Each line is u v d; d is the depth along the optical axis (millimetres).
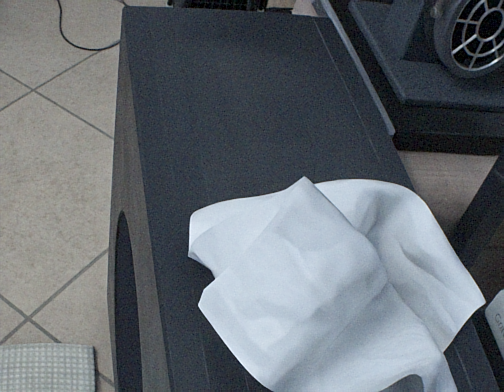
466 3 453
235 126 423
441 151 527
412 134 503
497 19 477
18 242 844
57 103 1013
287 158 412
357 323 328
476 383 334
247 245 306
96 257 849
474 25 480
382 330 323
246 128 423
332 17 586
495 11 470
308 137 428
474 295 304
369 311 330
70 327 783
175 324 329
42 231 860
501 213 469
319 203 277
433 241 316
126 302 538
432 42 506
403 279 339
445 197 503
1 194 888
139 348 452
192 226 352
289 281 286
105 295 817
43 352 750
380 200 327
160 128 412
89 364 750
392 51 548
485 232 486
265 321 290
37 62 1068
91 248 856
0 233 849
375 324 327
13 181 904
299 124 434
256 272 295
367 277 285
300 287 284
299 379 309
